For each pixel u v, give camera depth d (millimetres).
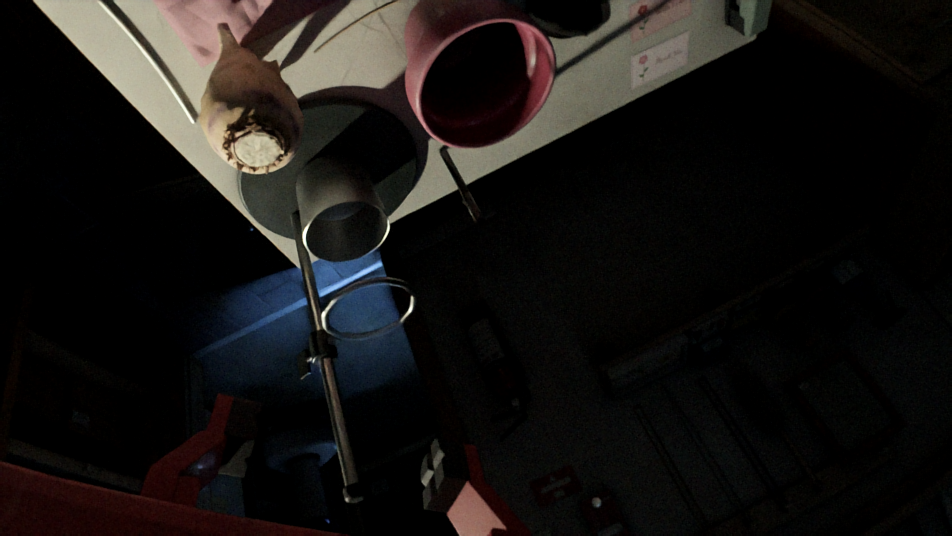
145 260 1281
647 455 1429
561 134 743
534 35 496
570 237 1916
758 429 1358
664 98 2042
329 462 3627
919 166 1196
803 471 1259
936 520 1046
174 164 1186
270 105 422
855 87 1304
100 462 2085
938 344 1277
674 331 1414
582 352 1664
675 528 1301
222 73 433
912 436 1189
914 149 1192
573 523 1398
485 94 567
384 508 3617
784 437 1274
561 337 1717
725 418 1407
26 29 1196
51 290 1799
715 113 1993
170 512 114
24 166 1439
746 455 1335
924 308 1344
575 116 726
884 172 1334
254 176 622
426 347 1853
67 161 1475
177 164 1180
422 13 511
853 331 1395
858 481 1192
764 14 621
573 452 1506
